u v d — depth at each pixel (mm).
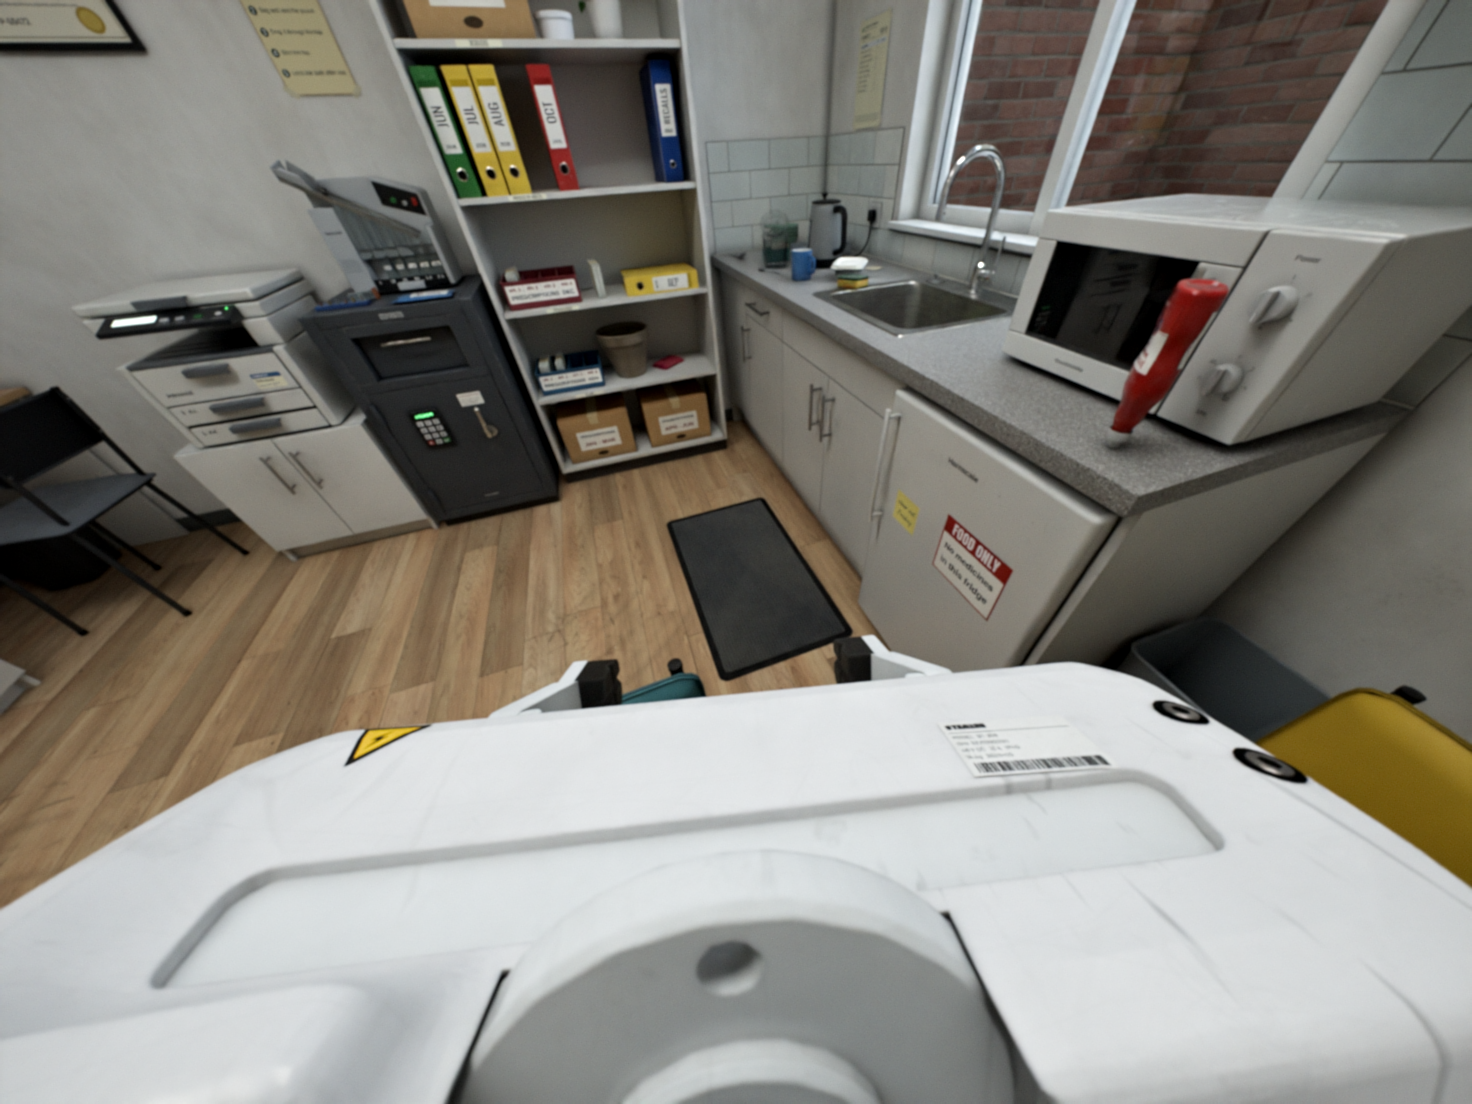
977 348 1023
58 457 1452
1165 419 732
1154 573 791
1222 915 50
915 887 58
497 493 2047
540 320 2079
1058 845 63
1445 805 442
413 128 1596
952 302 1424
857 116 1801
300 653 1564
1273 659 924
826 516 1731
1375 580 810
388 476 1839
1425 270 523
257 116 1466
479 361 1692
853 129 1851
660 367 2220
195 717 1394
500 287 1847
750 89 1840
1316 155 749
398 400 1682
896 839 66
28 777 1275
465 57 1418
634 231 1988
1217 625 1005
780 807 70
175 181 1492
